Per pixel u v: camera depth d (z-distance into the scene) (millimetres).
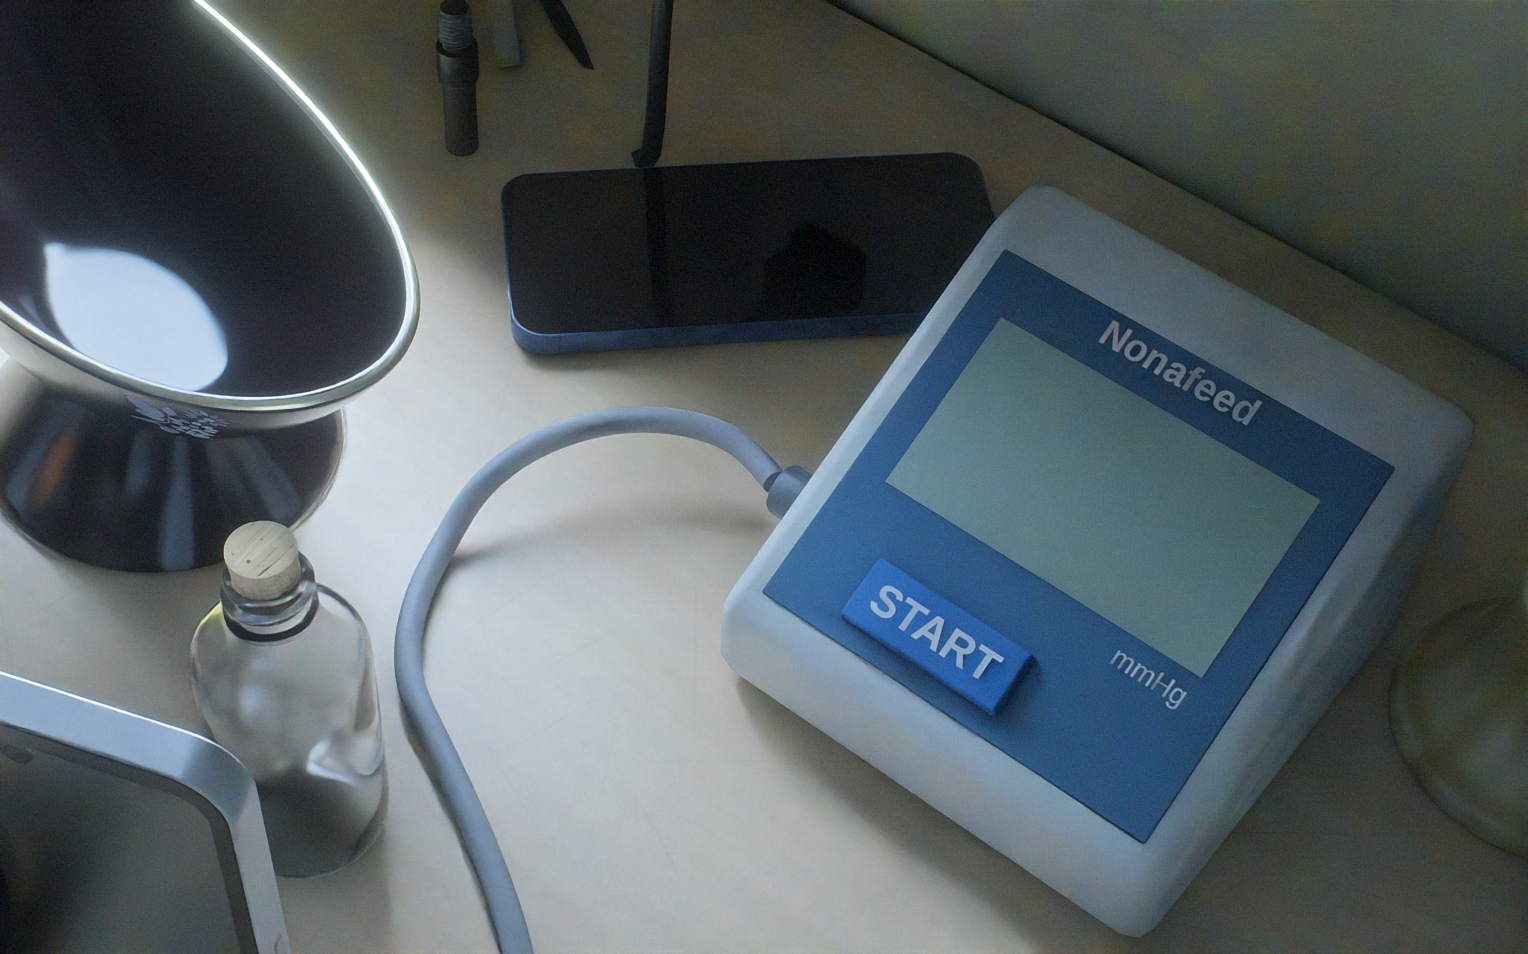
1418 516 535
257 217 593
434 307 664
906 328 663
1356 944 540
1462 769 563
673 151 715
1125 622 533
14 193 608
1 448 608
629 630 591
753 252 674
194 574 595
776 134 723
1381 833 561
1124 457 546
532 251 669
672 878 543
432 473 622
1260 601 527
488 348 655
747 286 663
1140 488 542
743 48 751
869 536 555
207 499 590
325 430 622
